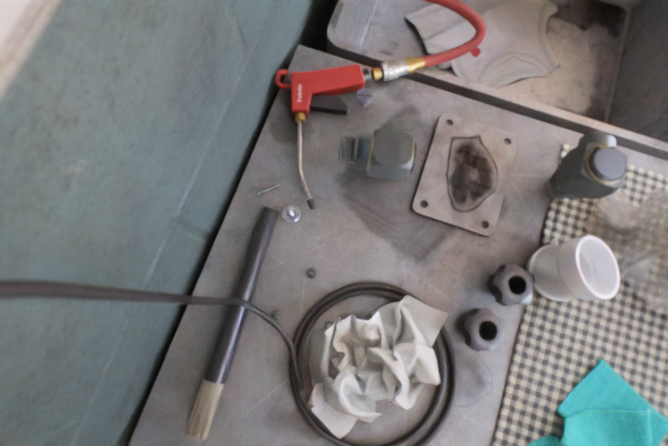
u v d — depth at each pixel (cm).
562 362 43.2
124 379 37.7
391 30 78.7
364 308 44.4
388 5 80.0
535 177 48.1
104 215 26.3
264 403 42.1
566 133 49.4
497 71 76.6
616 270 40.1
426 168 47.7
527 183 47.9
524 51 77.6
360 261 45.5
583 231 46.5
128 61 23.6
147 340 39.8
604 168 38.4
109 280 29.5
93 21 20.1
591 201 47.4
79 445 33.5
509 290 41.1
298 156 46.9
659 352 43.6
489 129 48.9
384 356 38.7
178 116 31.2
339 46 51.8
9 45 16.3
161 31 25.6
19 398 24.3
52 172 20.8
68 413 30.2
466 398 42.4
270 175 47.7
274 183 47.5
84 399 31.8
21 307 21.9
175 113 30.6
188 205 38.5
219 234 46.1
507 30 77.9
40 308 23.4
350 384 37.9
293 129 49.1
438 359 43.3
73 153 21.8
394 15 79.5
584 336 43.9
